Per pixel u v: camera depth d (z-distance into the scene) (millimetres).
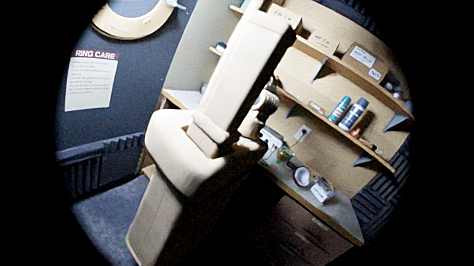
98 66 590
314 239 770
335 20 905
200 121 419
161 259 577
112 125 831
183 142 409
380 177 947
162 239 523
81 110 631
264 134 1017
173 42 835
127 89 781
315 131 1088
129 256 808
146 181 1319
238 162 473
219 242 1102
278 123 1183
